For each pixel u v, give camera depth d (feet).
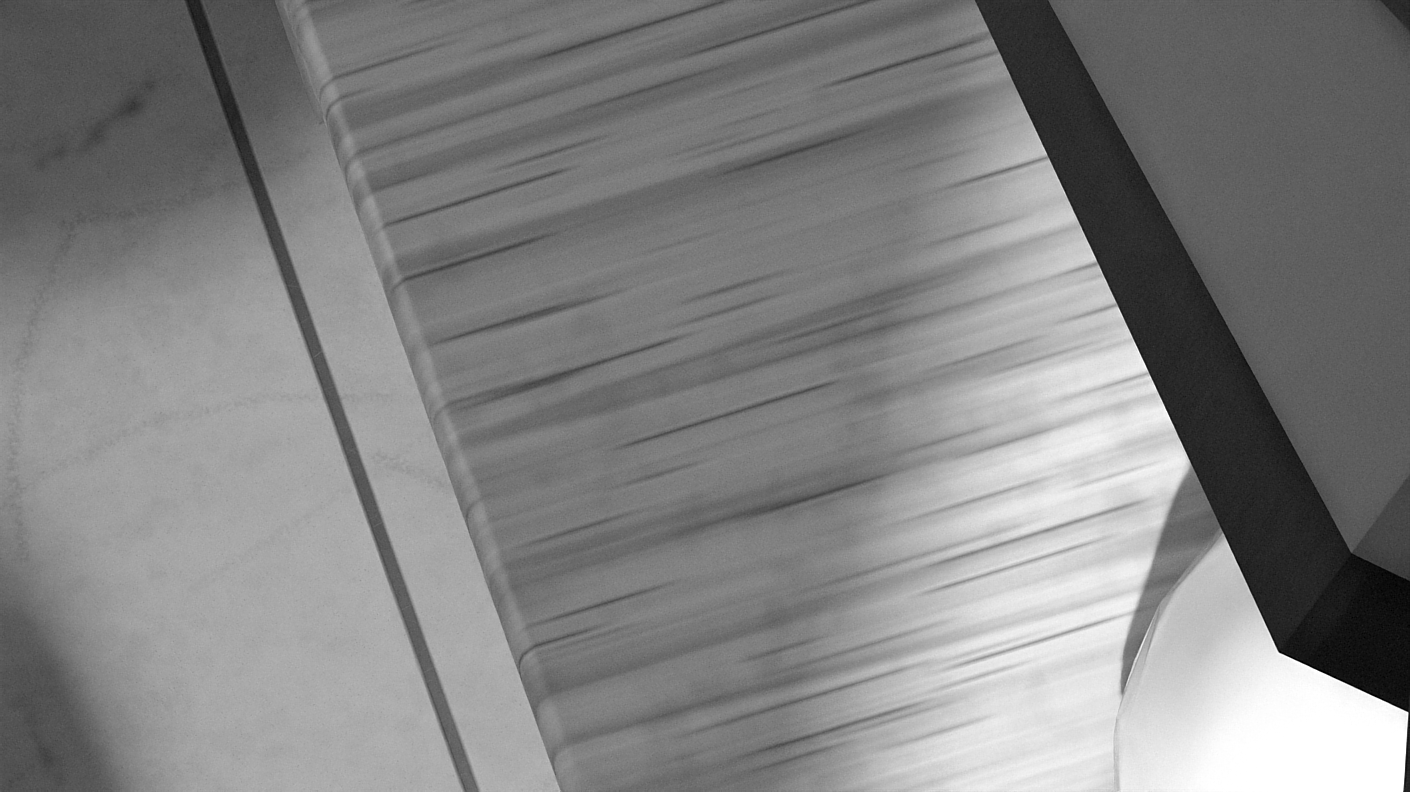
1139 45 0.188
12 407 4.560
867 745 1.586
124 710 4.551
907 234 1.590
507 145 1.593
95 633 4.553
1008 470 1.587
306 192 4.558
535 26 1.594
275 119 4.560
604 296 1.592
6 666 4.555
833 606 1.587
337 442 4.552
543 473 1.591
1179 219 0.167
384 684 4.545
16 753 4.552
